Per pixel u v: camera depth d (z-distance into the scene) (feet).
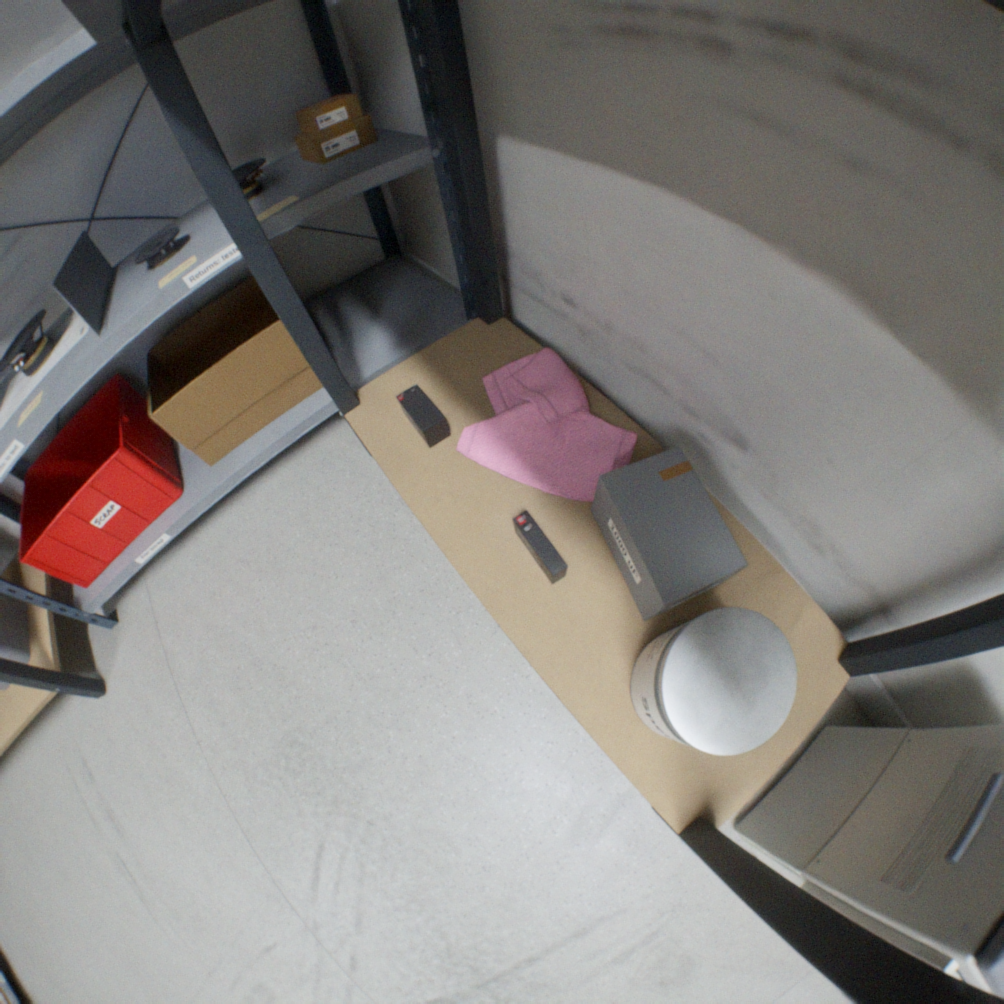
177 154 1.691
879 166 0.555
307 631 2.405
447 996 1.280
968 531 0.853
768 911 0.574
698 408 1.893
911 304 0.729
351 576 2.540
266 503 2.855
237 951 1.369
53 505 2.299
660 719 1.218
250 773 2.010
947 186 0.425
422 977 1.357
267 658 2.345
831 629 1.577
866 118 0.484
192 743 2.100
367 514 2.720
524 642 1.766
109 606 2.614
